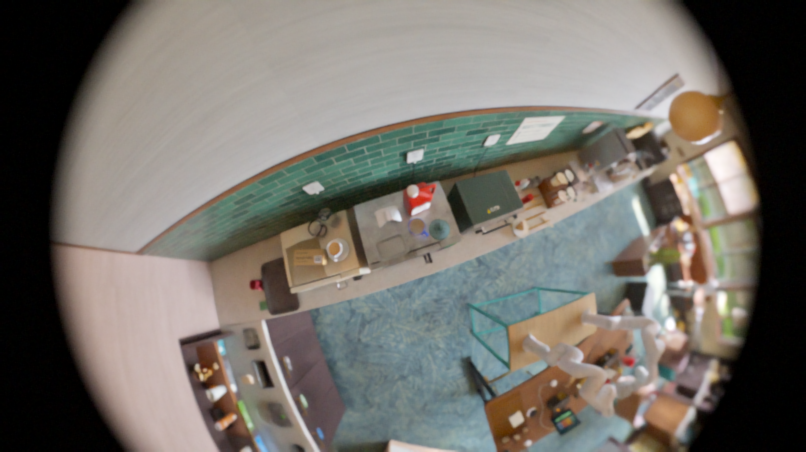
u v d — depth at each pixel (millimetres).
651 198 2291
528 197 1072
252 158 513
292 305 1063
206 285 1045
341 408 1486
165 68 133
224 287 1106
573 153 1432
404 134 708
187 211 539
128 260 445
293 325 1455
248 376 930
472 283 2020
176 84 175
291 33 232
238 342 1006
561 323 1042
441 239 894
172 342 585
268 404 886
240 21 159
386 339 1870
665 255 1126
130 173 229
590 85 549
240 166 514
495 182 1003
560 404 826
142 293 493
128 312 370
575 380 940
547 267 2053
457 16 286
